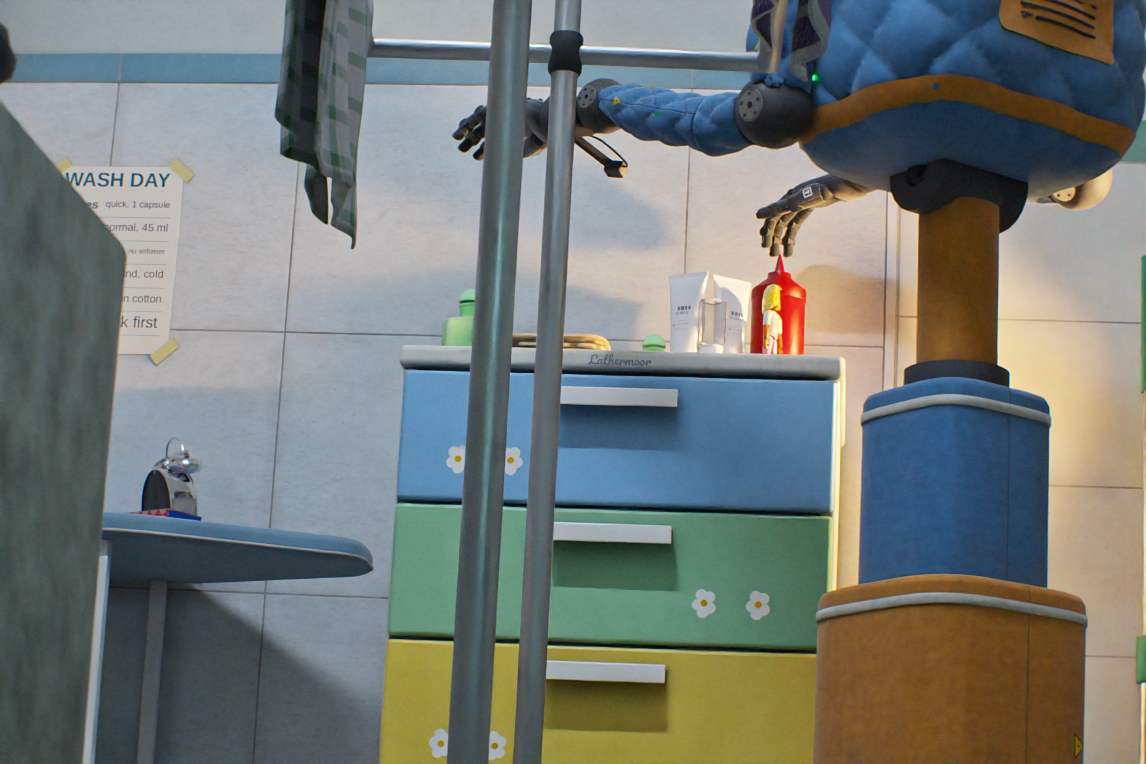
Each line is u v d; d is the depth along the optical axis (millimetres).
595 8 4250
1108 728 3910
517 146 1731
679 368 3626
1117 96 3292
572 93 2563
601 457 3602
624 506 3588
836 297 4094
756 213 4010
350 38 2333
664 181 4163
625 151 4180
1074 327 4056
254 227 4209
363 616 4048
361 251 4183
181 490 3959
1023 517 3187
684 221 4145
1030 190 3377
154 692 3992
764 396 3600
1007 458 3187
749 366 3616
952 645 3059
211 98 4268
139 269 4210
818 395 3593
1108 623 3946
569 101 2558
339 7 2262
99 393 873
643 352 3636
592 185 4172
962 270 3272
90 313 859
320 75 2138
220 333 4174
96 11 4332
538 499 2469
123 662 4066
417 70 4245
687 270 4126
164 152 4254
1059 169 3304
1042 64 3221
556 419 2491
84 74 4299
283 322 4168
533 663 2434
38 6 4345
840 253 4109
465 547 1670
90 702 3667
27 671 801
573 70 2566
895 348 4074
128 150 4261
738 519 3564
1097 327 4052
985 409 3181
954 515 3140
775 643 3521
